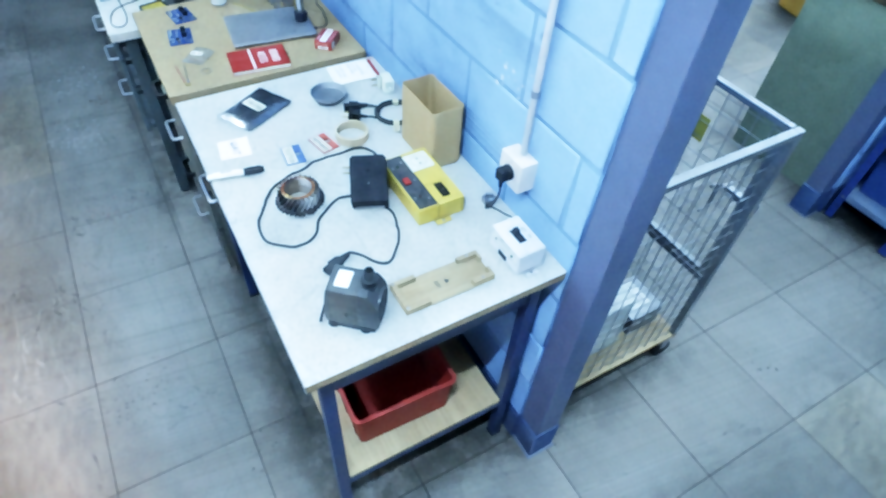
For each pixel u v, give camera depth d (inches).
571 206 46.58
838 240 101.32
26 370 78.35
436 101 59.34
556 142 45.39
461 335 78.65
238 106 63.16
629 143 38.96
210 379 78.63
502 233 49.63
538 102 45.66
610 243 44.41
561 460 73.16
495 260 50.78
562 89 42.57
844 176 99.95
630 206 41.03
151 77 88.25
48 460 70.53
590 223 45.75
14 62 127.53
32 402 75.36
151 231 96.06
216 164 57.67
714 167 51.30
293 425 74.76
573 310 52.38
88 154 108.22
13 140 109.98
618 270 47.38
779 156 57.97
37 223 96.18
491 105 51.94
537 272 49.87
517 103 48.26
